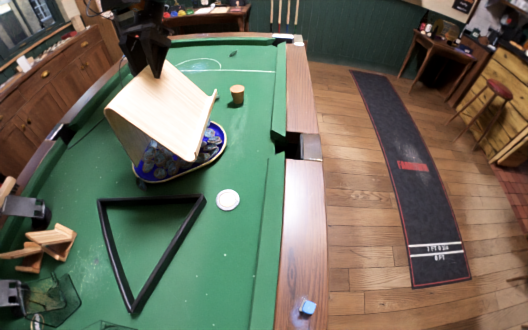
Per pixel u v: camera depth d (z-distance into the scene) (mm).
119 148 617
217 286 379
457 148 1602
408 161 1509
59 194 506
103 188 522
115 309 333
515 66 1058
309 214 433
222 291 373
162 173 538
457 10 1466
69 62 1413
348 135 1697
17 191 462
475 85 1620
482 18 1398
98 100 766
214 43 1083
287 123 607
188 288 375
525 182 1282
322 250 384
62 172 559
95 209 480
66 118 686
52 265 372
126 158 590
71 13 1470
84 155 604
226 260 414
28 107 1094
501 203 1179
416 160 1513
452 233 1094
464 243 1036
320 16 2037
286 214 435
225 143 588
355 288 978
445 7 1501
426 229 1141
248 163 569
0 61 955
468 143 1647
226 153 592
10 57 989
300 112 638
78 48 1472
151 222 465
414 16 1728
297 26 2191
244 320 337
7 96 897
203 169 560
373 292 950
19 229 420
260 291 341
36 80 1118
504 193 1236
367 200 1317
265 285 348
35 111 1171
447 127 1796
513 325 609
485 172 1402
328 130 1734
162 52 379
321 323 298
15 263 355
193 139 413
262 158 579
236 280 387
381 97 2068
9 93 908
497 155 1358
